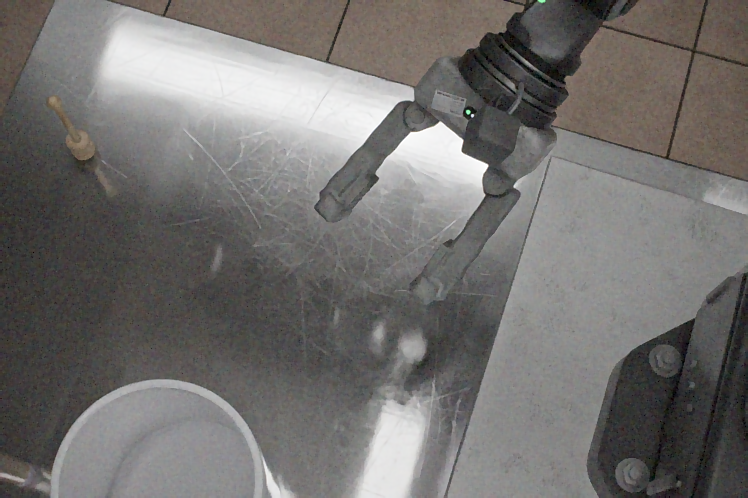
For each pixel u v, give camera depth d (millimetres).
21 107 1003
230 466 896
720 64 1992
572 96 1972
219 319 942
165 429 899
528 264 941
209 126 998
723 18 2021
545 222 953
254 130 996
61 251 961
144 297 948
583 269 940
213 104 1004
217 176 983
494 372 912
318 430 913
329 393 923
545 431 897
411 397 922
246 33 2009
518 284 935
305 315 944
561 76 673
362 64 1990
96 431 777
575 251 945
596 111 1963
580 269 940
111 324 941
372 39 2006
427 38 2007
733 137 1948
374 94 1008
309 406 920
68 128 934
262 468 731
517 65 657
